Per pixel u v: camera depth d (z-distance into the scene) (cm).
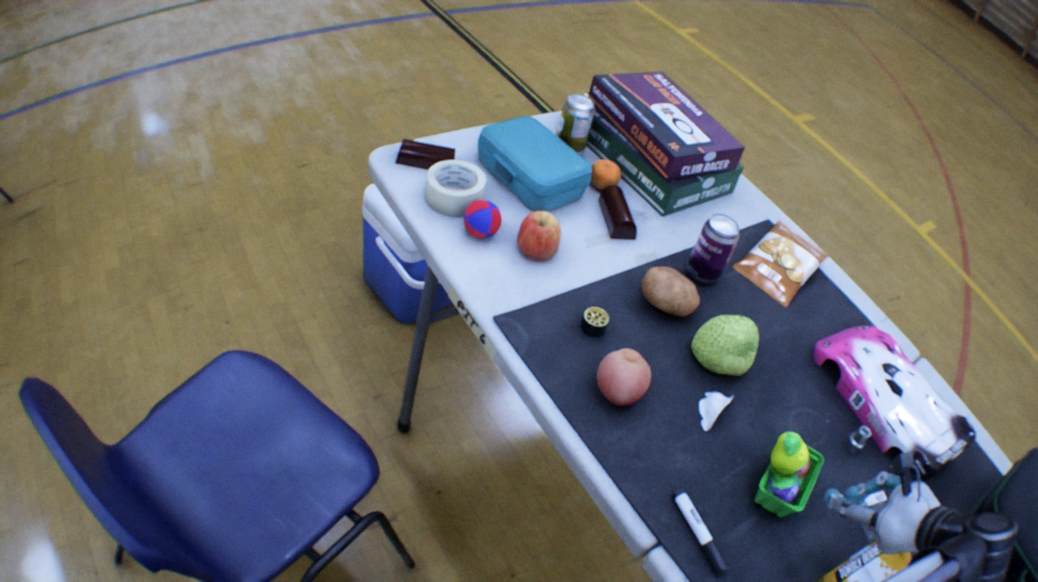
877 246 276.6
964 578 50.8
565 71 328.0
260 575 101.6
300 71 292.7
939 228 300.5
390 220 183.9
